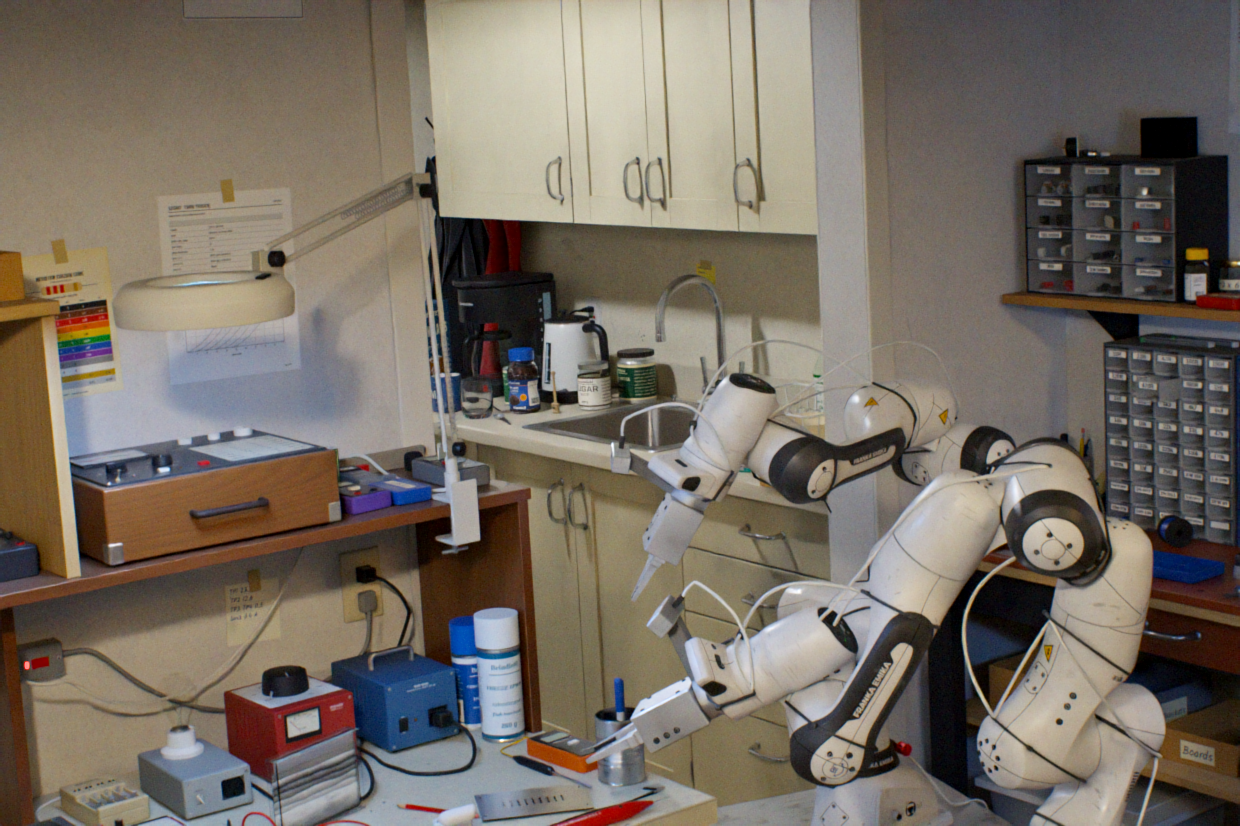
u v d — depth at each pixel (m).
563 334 5.364
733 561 4.398
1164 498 3.858
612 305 5.571
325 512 2.825
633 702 4.779
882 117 3.804
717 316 5.057
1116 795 2.517
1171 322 3.975
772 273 5.032
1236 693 3.977
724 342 5.069
